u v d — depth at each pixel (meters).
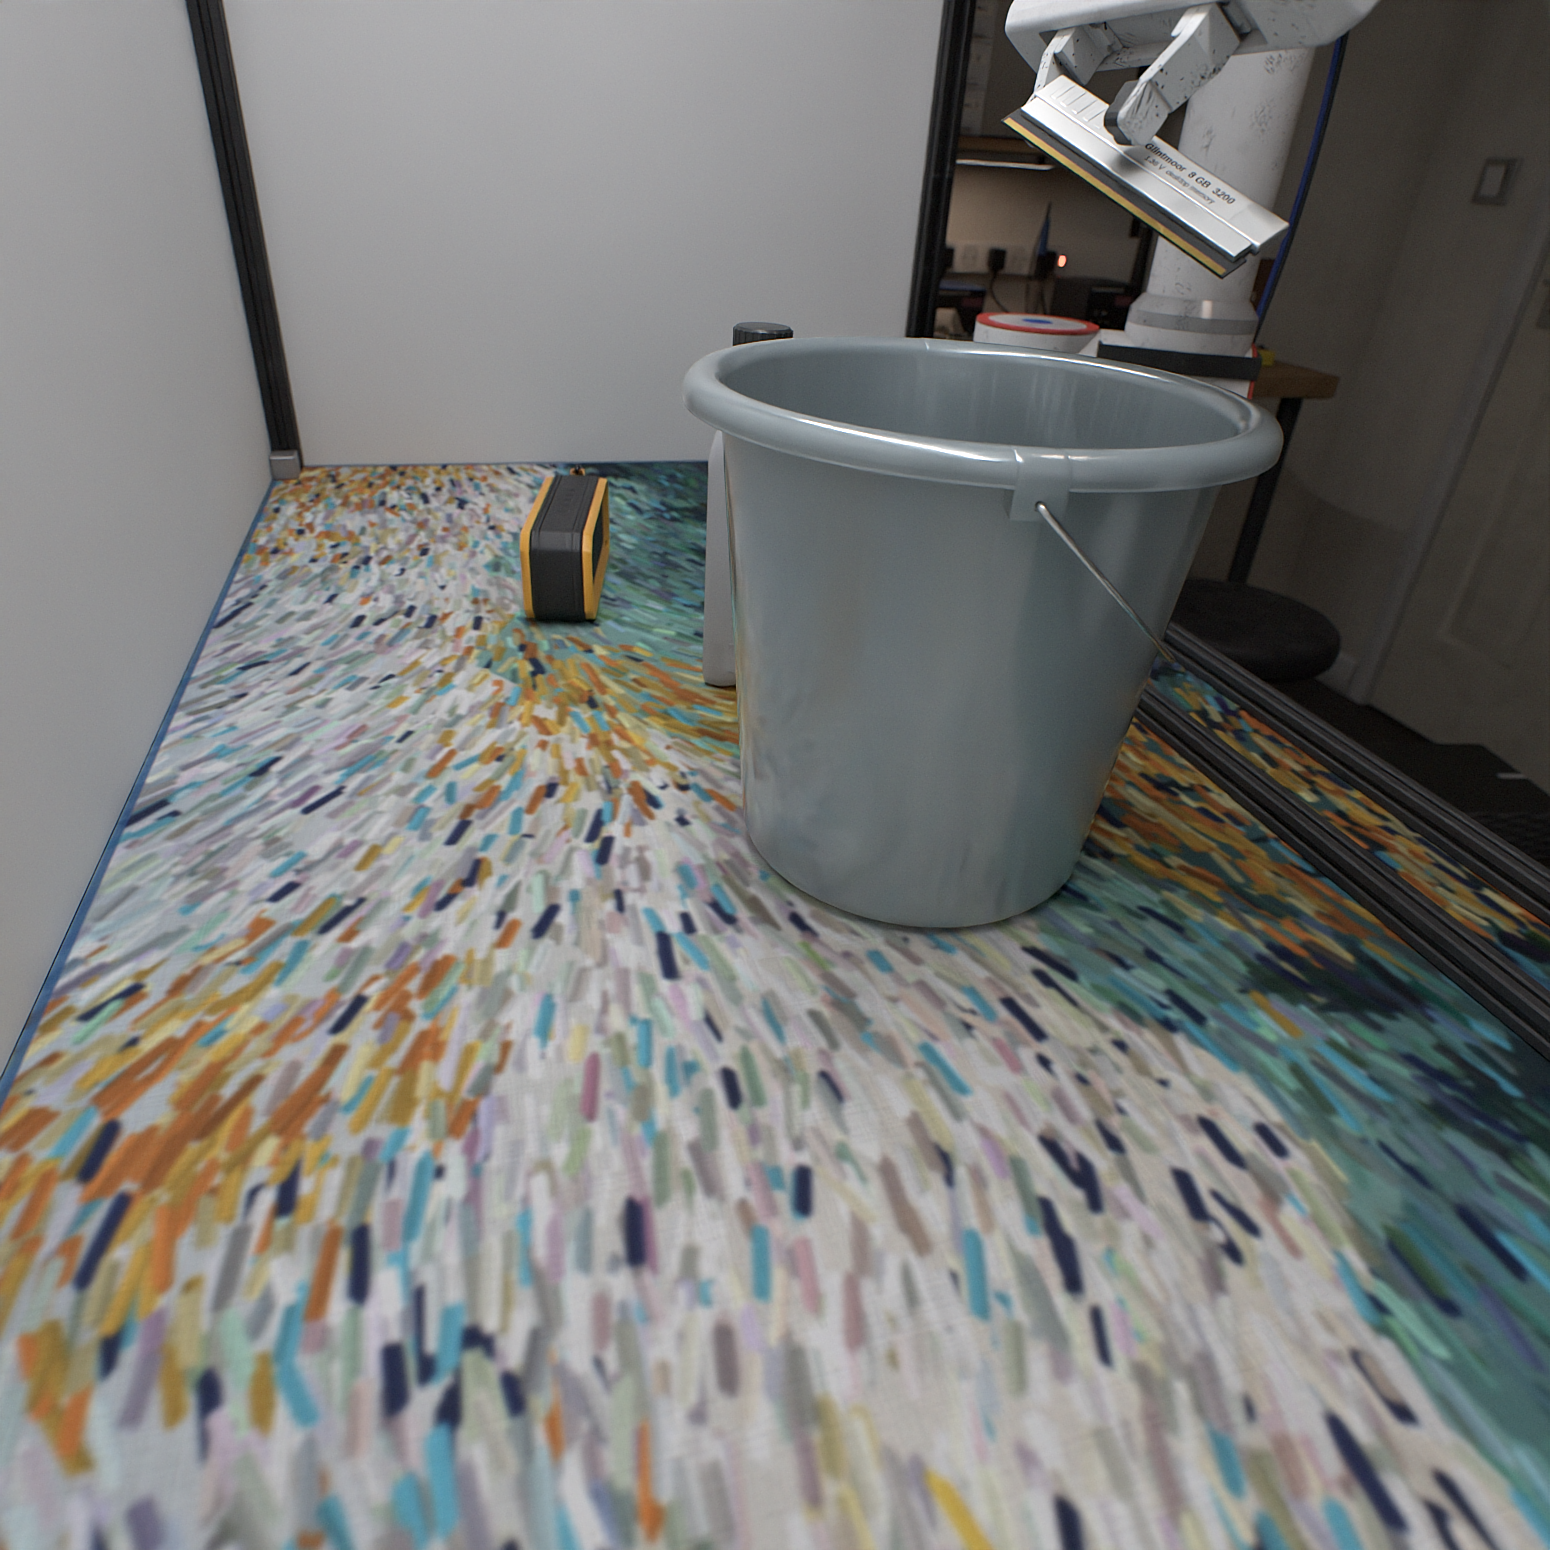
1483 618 2.367
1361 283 2.485
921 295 1.329
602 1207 0.406
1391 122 2.300
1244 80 0.835
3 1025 0.448
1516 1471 0.341
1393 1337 0.379
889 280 1.337
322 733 0.709
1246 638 1.562
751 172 1.229
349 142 1.107
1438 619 2.473
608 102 1.153
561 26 1.107
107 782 0.597
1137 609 0.465
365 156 1.118
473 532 1.086
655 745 0.721
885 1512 0.320
